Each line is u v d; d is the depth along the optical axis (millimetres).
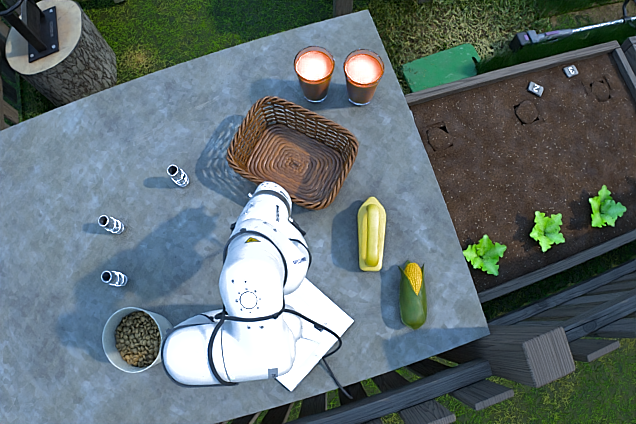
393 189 1129
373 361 1041
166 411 1018
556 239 1664
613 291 1512
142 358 966
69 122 1182
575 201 1741
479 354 1079
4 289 1083
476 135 1800
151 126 1174
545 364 796
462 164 1777
